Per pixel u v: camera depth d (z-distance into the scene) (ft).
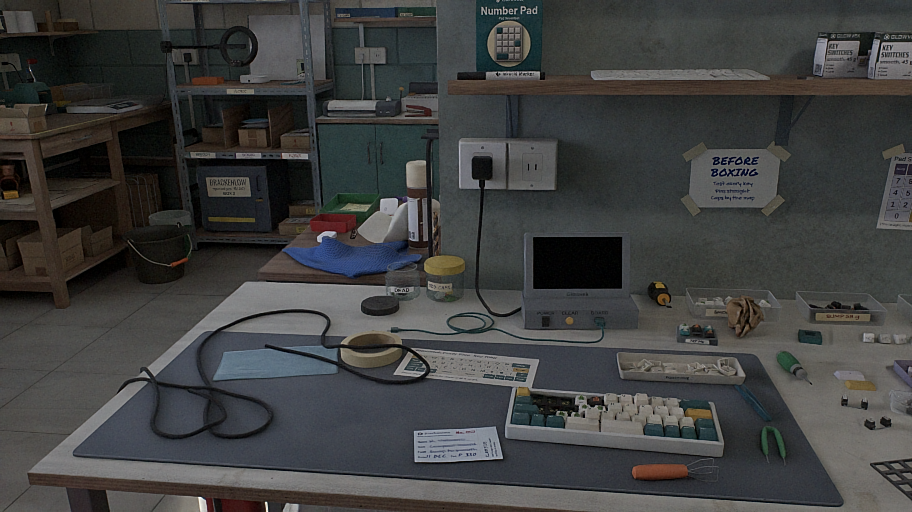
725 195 4.254
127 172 13.485
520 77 3.679
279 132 13.150
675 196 4.298
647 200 4.326
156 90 14.098
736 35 3.978
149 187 13.299
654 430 2.853
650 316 4.173
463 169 4.255
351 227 5.939
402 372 3.529
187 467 2.822
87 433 3.063
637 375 3.408
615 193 4.336
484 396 3.300
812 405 3.209
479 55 3.969
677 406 3.006
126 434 3.034
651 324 4.065
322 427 3.068
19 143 10.149
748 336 3.899
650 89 3.532
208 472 2.790
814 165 4.143
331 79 13.497
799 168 4.159
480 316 4.203
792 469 2.746
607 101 4.174
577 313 3.975
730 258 4.374
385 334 3.815
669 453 2.856
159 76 14.002
